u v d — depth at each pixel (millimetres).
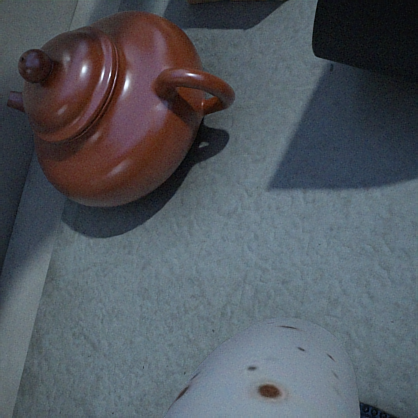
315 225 222
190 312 248
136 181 243
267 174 242
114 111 236
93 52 231
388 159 210
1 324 331
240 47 268
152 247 271
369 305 202
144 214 279
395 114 213
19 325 320
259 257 234
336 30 156
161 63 236
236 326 233
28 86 242
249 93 258
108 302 280
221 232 249
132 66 239
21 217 343
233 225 246
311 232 223
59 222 320
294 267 223
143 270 271
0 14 321
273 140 244
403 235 200
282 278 225
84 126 233
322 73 237
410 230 199
